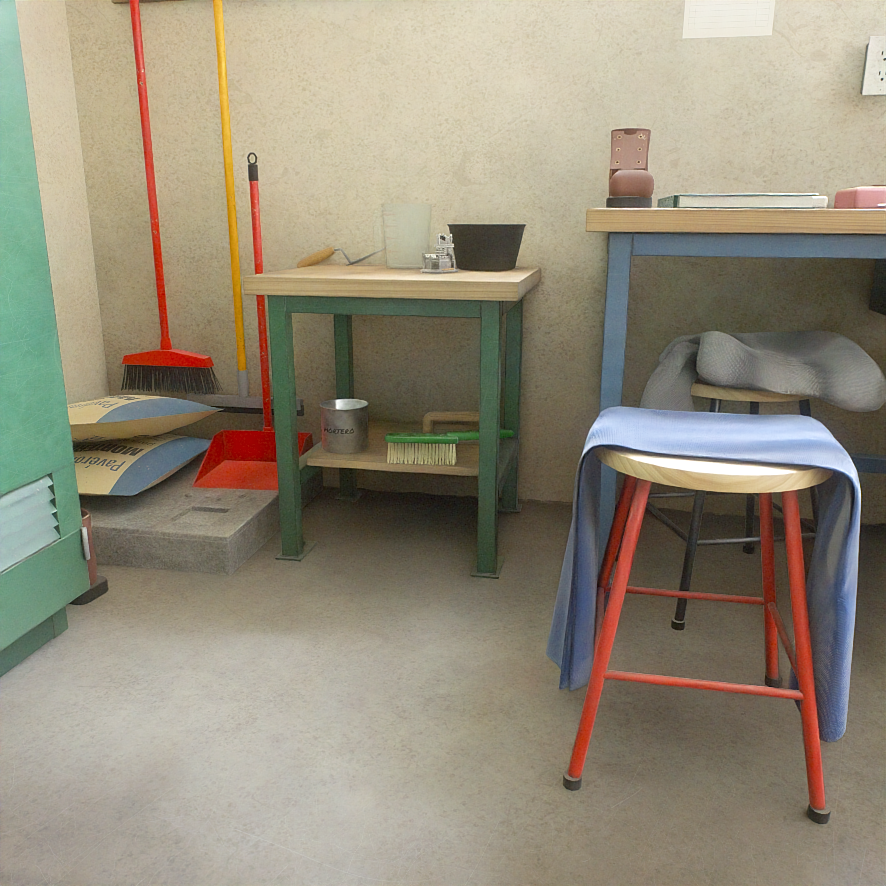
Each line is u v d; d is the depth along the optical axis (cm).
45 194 201.8
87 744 115.9
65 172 208.7
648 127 186.4
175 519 179.9
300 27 195.4
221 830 99.8
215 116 205.2
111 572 172.0
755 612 155.8
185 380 226.8
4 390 122.2
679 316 196.3
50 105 201.8
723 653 141.0
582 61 185.4
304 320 215.2
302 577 170.0
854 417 194.8
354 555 181.2
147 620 151.6
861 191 158.2
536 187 194.7
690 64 181.3
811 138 180.6
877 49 169.6
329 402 188.4
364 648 142.1
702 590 164.9
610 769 111.2
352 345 208.8
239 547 174.0
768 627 126.5
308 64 197.3
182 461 200.4
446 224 201.2
